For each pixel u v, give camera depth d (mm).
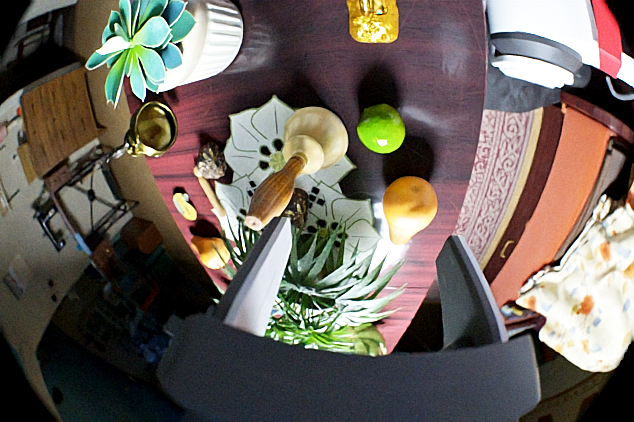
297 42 195
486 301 52
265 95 239
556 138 442
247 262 72
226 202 361
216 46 163
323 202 311
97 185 1358
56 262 789
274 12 177
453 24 142
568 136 349
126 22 83
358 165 265
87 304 1966
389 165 255
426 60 175
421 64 179
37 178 624
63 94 624
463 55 158
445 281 81
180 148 318
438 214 275
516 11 90
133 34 101
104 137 1253
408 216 212
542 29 74
